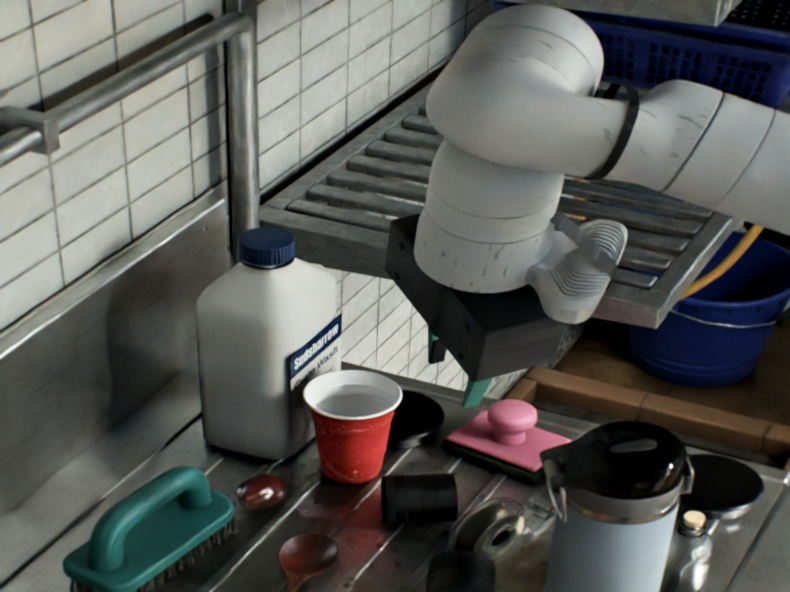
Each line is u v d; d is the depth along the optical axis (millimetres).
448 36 1985
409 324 2232
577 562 1196
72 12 1282
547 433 1521
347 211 1650
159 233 1507
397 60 1875
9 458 1392
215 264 1603
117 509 1296
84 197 1393
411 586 1357
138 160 1449
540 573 1374
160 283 1518
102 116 1373
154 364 1565
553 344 1005
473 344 982
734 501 1437
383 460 1511
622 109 818
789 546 1414
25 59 1249
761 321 2847
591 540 1174
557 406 2821
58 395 1427
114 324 1469
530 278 967
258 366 1419
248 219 1596
